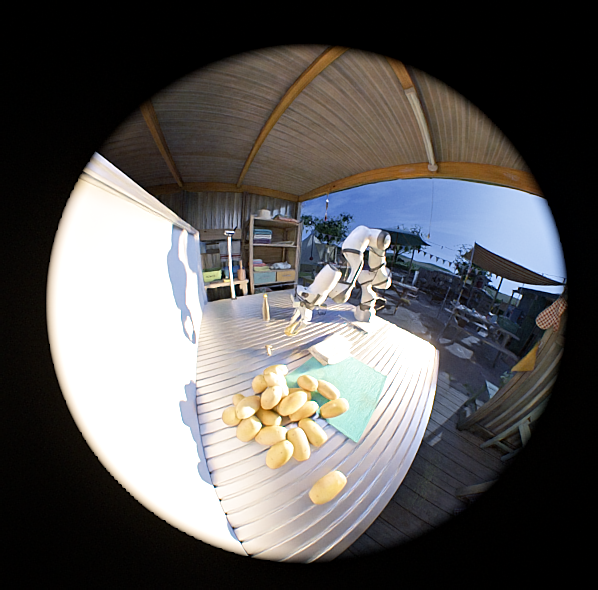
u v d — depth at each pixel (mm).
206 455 145
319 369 518
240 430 217
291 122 358
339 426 292
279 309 1020
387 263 11614
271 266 1694
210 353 511
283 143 566
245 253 1594
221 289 1681
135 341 117
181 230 421
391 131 292
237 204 1325
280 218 1298
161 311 245
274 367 452
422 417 266
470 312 1500
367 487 110
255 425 230
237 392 371
